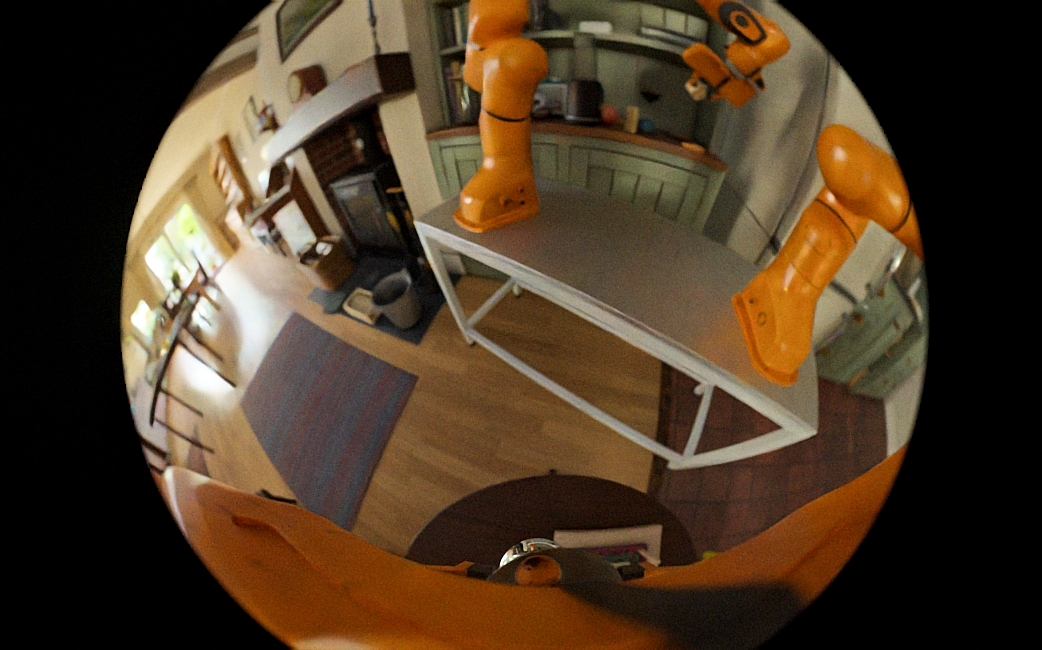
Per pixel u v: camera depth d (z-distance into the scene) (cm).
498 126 36.4
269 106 55.6
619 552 18.7
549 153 67.5
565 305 100.9
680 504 58.6
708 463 46.8
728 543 41.5
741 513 47.9
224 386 85.6
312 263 121.5
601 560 5.7
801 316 20.1
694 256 41.8
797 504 36.3
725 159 63.2
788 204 32.0
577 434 80.6
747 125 41.3
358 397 90.3
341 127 98.0
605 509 24.4
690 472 65.4
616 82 61.2
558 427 82.7
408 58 42.2
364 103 46.8
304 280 150.2
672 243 44.4
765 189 41.0
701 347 29.4
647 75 53.5
